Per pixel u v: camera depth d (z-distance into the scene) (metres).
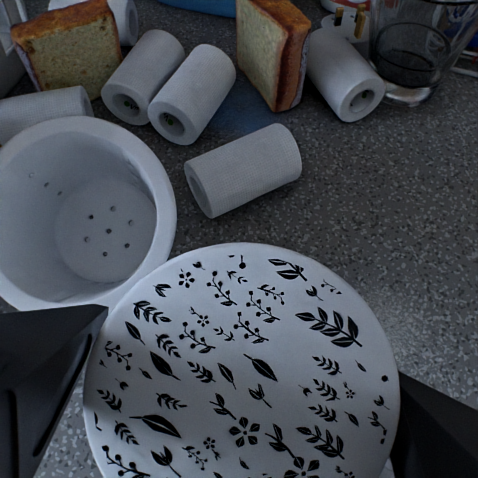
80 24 0.297
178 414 0.084
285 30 0.289
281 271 0.088
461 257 0.283
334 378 0.086
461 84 0.374
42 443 0.075
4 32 0.387
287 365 0.085
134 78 0.310
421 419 0.085
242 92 0.365
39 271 0.142
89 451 0.223
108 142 0.130
